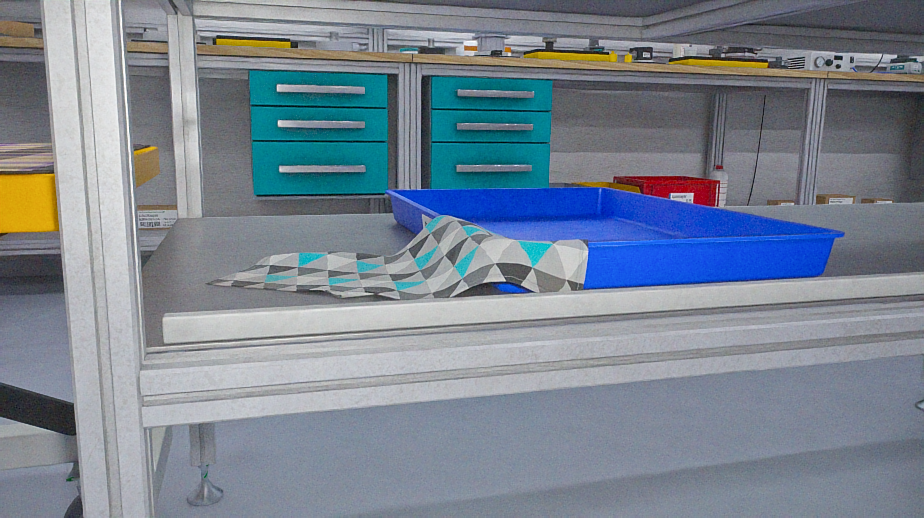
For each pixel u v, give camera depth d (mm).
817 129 3171
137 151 921
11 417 1006
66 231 446
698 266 734
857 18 1324
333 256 801
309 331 545
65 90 433
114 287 459
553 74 2800
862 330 638
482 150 2760
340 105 2583
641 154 3773
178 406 483
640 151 3769
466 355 536
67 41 429
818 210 1427
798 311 654
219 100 3155
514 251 652
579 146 3668
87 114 449
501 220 1191
